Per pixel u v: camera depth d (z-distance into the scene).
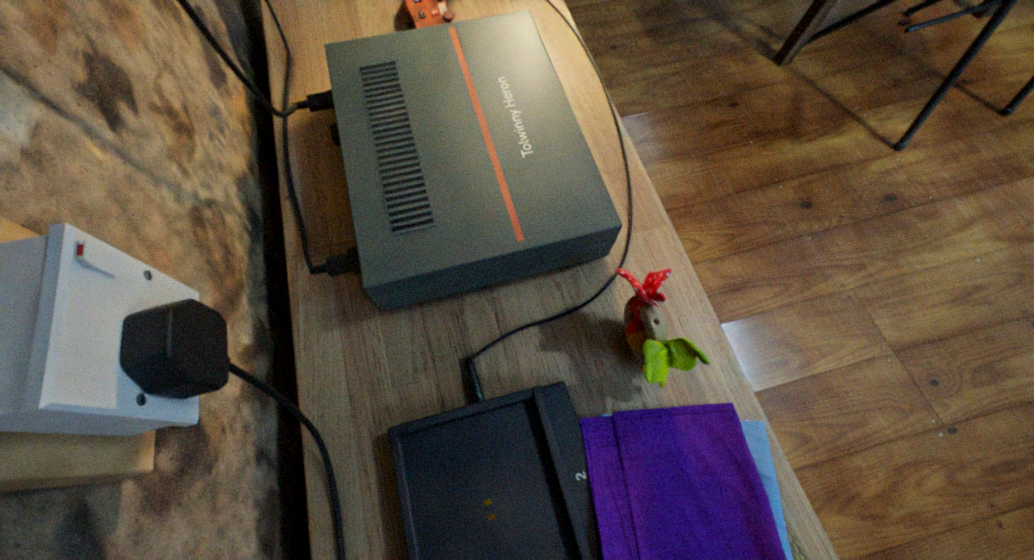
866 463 0.916
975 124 1.279
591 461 0.375
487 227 0.400
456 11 0.618
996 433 0.946
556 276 0.459
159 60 0.407
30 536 0.206
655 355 0.355
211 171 0.445
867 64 1.372
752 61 1.375
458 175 0.422
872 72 1.359
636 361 0.424
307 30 0.598
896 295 1.067
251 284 0.467
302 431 0.395
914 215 1.158
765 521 0.352
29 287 0.189
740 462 0.374
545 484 0.369
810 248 1.115
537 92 0.467
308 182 0.501
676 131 1.261
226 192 0.462
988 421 0.955
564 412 0.393
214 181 0.444
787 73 1.356
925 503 0.890
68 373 0.179
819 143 1.250
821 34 1.312
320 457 0.386
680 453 0.381
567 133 0.445
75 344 0.185
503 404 0.384
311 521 0.366
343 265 0.407
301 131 0.529
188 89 0.444
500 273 0.426
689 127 1.267
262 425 0.416
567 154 0.435
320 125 0.534
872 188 1.190
